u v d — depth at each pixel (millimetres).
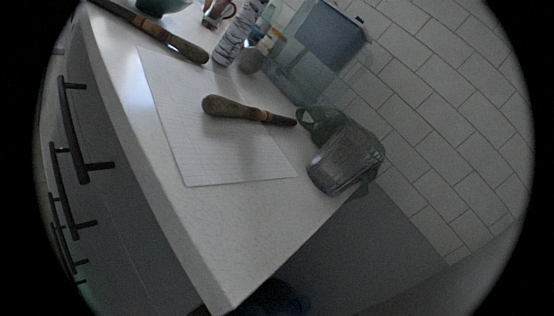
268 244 185
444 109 551
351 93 677
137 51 268
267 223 203
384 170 643
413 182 604
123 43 260
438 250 576
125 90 204
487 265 434
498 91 479
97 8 276
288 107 524
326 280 770
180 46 339
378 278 674
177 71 299
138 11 366
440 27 536
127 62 238
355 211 702
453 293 454
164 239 201
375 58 632
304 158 366
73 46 354
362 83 658
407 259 626
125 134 186
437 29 540
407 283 628
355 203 700
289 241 204
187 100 263
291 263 842
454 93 535
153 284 226
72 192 391
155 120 204
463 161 536
